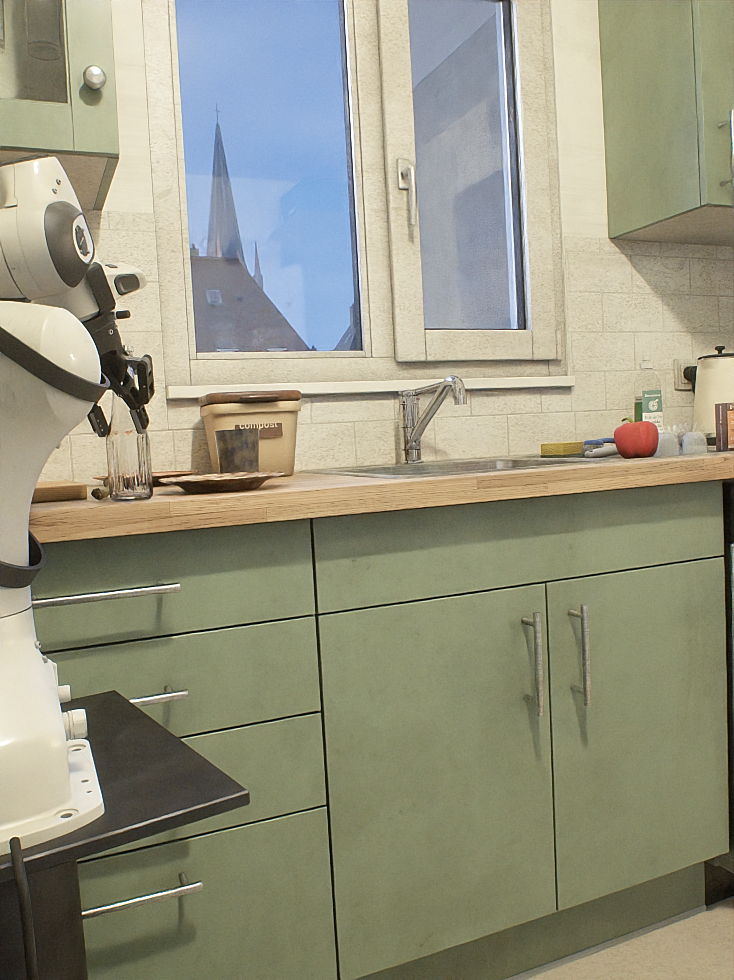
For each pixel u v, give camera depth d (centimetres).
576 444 180.8
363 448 183.2
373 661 122.7
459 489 123.0
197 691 112.4
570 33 202.1
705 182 177.9
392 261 183.7
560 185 202.4
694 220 192.8
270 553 115.8
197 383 169.3
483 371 196.0
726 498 149.6
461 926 130.6
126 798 62.1
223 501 108.9
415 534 124.7
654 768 145.3
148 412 164.4
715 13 177.3
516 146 197.9
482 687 130.4
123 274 97.2
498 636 131.2
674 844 147.9
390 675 123.9
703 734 149.6
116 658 107.9
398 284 184.0
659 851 146.6
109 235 160.2
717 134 178.6
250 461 154.0
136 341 163.0
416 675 125.6
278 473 127.3
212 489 118.3
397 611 124.0
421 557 125.2
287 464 156.8
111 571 107.3
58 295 92.8
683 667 147.1
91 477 160.6
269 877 117.4
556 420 203.4
